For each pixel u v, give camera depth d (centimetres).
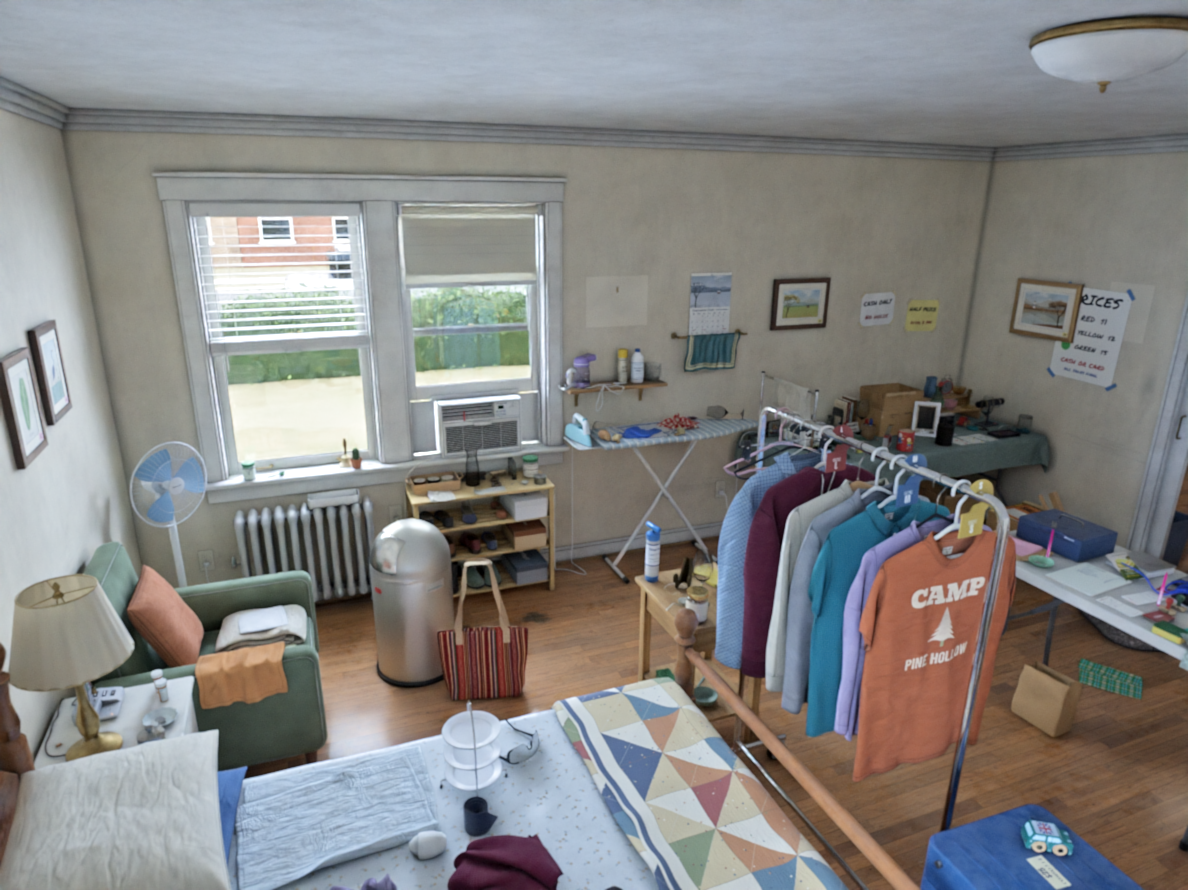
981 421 529.9
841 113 334.9
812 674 213.8
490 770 214.6
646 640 331.7
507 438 444.6
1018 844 178.5
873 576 189.4
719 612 250.5
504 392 444.2
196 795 178.1
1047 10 157.0
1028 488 515.5
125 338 360.5
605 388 440.1
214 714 271.3
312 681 282.3
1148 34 160.3
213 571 406.8
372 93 283.7
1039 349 496.9
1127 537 455.1
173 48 201.3
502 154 398.4
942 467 469.5
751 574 233.3
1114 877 169.4
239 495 398.6
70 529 282.7
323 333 393.7
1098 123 359.2
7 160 257.5
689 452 468.8
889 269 509.1
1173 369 419.7
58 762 217.8
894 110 322.4
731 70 231.9
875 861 177.2
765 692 354.5
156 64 224.3
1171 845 268.4
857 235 492.1
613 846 193.6
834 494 215.9
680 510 472.6
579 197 419.6
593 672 369.2
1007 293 514.8
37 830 164.1
